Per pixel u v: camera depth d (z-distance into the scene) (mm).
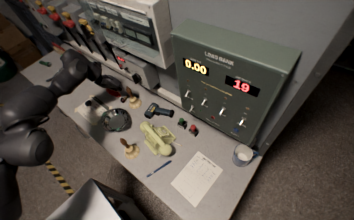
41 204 1720
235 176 826
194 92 688
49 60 1562
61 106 1228
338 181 1498
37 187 1821
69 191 1753
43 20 1323
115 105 1167
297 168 1596
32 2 1216
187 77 647
